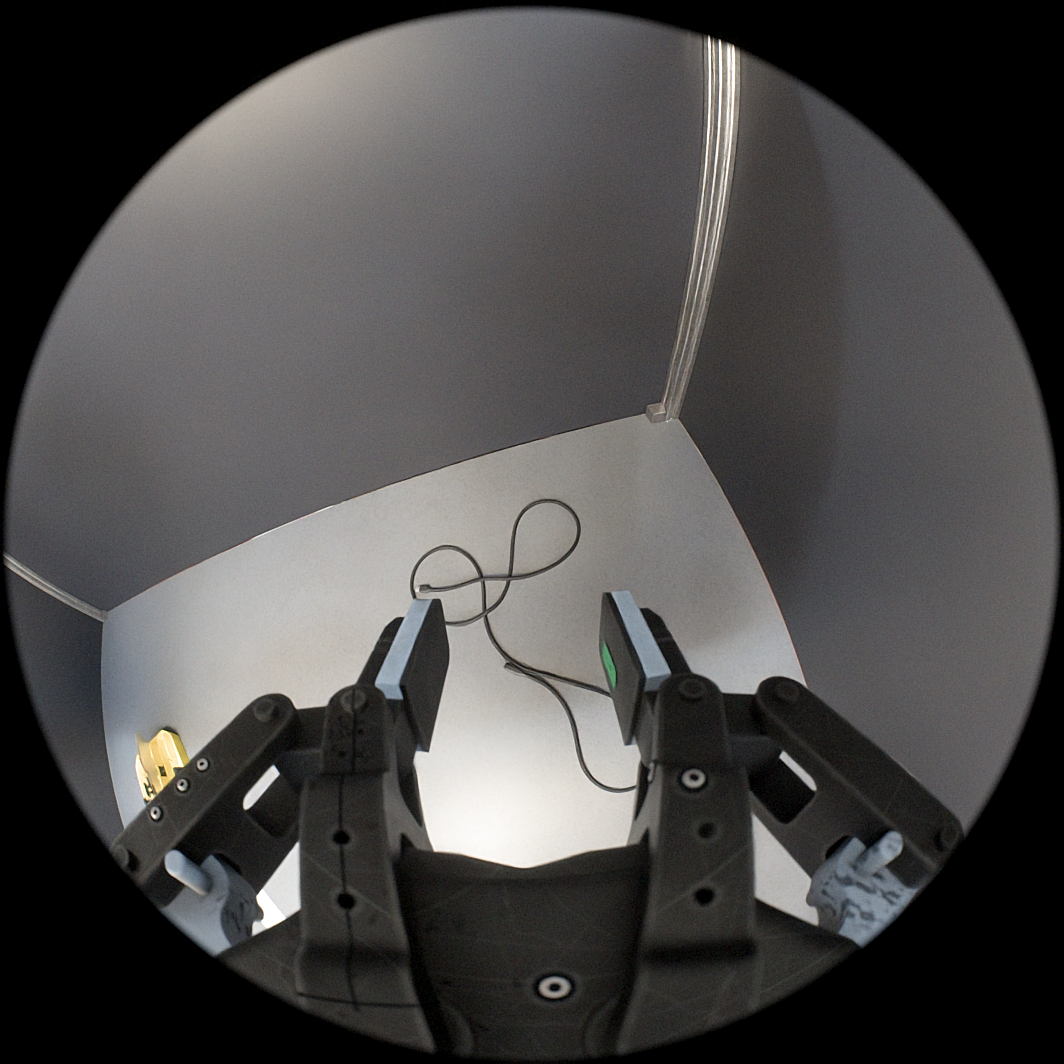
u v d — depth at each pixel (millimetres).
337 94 96
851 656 319
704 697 56
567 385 552
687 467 601
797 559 416
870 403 226
